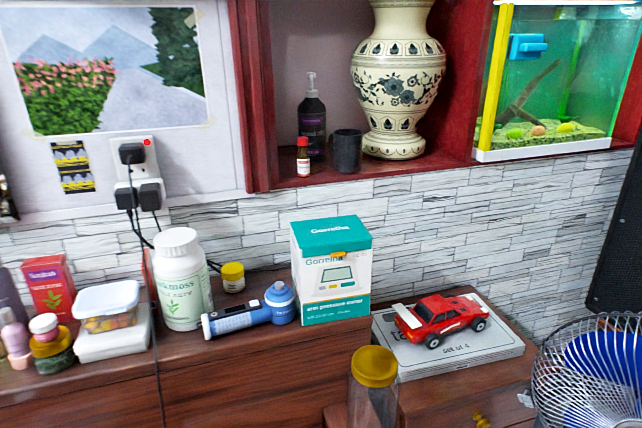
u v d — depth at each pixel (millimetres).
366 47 875
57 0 614
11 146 674
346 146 853
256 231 866
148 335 694
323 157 961
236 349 691
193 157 767
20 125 666
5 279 674
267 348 710
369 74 871
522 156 972
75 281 797
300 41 995
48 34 627
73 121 684
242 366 715
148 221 790
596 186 1107
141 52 672
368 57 864
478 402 825
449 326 869
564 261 1196
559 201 1090
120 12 642
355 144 855
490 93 889
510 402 859
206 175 788
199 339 697
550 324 1301
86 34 641
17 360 630
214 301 792
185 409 717
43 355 614
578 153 1037
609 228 1055
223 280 817
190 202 796
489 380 816
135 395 674
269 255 899
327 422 796
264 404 768
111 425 685
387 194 923
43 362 625
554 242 1150
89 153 713
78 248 772
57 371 631
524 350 889
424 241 1011
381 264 1001
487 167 974
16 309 698
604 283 1100
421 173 927
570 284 1248
